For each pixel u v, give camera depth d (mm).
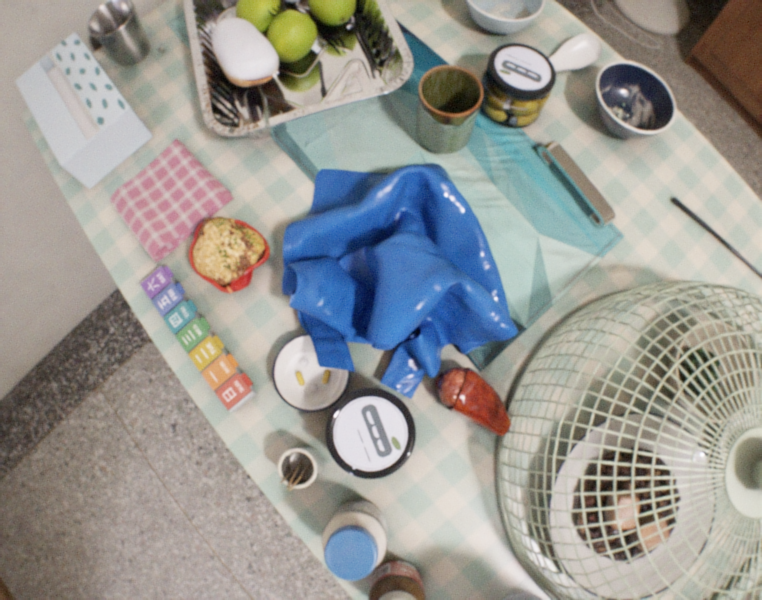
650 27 1495
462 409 483
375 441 442
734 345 492
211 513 1210
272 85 604
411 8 633
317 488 508
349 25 625
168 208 565
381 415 447
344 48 615
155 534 1196
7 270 863
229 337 540
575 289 549
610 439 499
